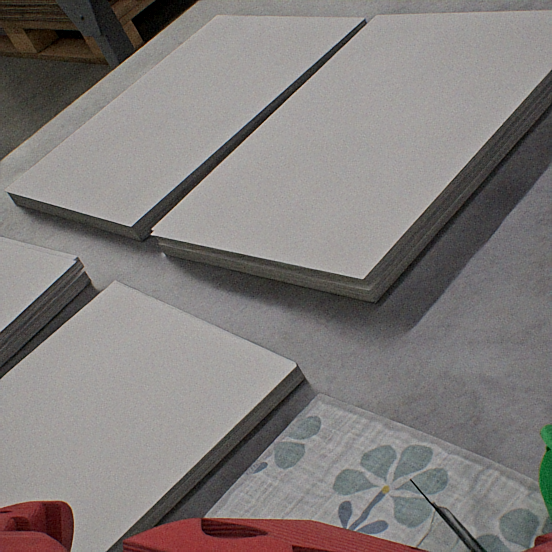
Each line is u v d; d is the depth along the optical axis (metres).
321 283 0.604
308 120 0.728
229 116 0.795
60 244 0.791
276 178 0.687
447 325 0.543
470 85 0.672
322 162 0.678
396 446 0.493
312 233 0.621
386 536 0.456
